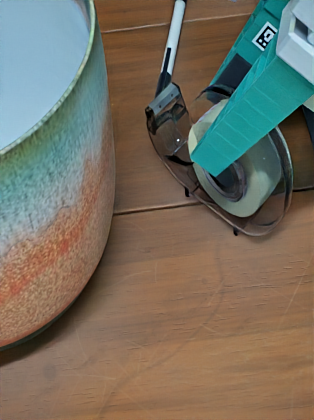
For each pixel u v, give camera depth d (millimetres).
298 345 380
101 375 378
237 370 375
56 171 302
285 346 381
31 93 434
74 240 337
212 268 412
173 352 383
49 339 393
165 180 452
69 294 360
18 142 280
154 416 363
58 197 311
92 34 314
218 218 432
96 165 334
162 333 390
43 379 379
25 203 297
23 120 445
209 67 510
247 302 398
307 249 415
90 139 320
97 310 401
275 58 306
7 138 450
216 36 529
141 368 379
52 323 375
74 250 341
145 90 501
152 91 500
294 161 454
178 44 526
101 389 374
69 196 317
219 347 383
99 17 550
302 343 381
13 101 440
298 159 455
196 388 370
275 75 313
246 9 544
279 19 370
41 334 395
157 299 403
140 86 503
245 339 385
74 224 331
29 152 285
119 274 414
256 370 374
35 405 371
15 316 338
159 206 441
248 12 542
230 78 399
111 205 374
